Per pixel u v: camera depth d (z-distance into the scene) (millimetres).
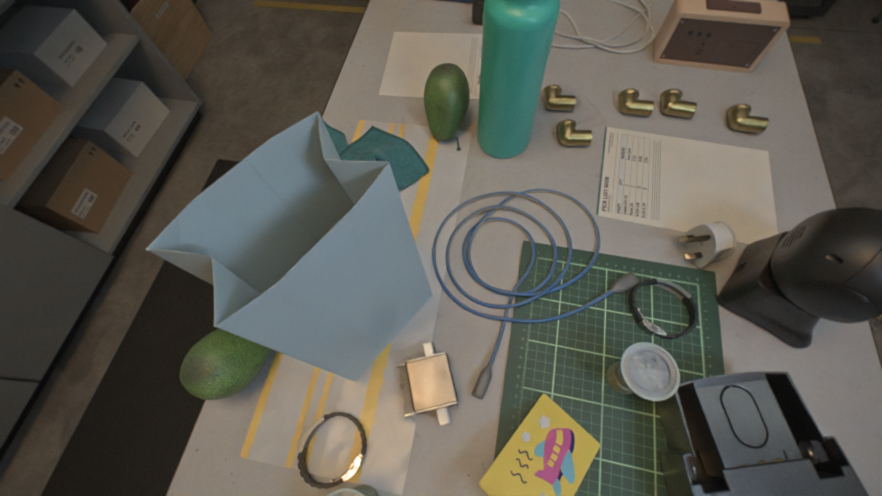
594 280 435
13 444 1208
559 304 426
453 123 504
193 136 1724
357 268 251
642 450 361
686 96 547
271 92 1815
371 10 671
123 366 1290
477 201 492
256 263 287
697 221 461
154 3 1669
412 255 322
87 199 1357
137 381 1266
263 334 215
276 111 1760
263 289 311
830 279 309
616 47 597
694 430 345
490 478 323
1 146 1101
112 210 1452
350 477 355
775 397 348
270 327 215
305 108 1758
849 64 1682
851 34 1759
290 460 376
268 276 308
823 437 313
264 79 1856
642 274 435
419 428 383
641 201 477
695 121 527
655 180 489
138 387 1258
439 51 615
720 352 394
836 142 1513
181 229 217
